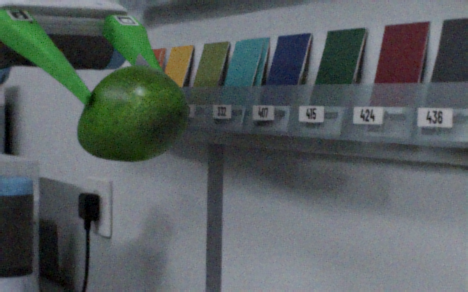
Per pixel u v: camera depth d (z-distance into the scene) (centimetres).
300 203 98.2
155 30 126.8
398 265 84.5
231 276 110.7
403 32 82.1
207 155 115.8
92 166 148.9
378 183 87.1
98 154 71.3
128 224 136.7
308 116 88.6
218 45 110.8
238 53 106.1
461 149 76.4
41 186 171.0
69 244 158.3
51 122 166.1
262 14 103.1
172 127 68.1
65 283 160.2
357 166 89.8
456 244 78.0
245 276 107.9
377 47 85.8
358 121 82.0
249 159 107.1
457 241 77.9
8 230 121.1
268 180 103.6
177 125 68.4
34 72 174.6
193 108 108.8
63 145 160.7
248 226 107.3
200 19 115.6
